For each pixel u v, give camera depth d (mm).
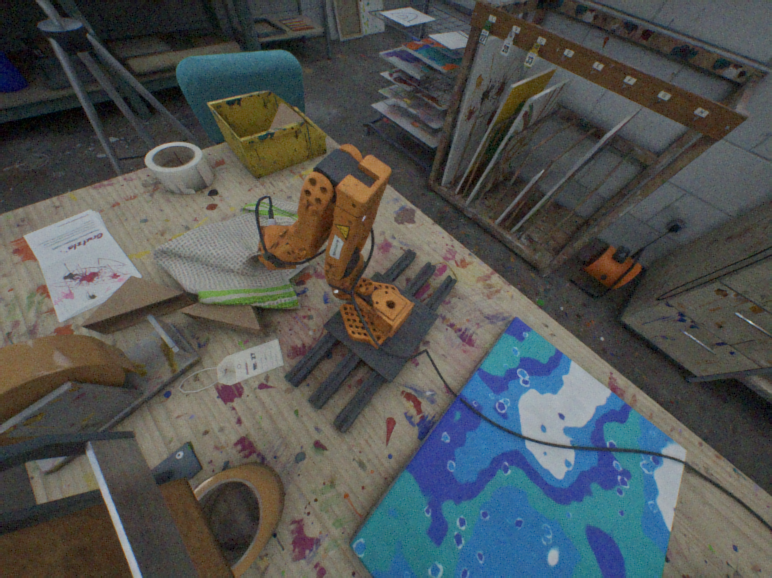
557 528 300
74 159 1676
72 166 1644
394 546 276
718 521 338
